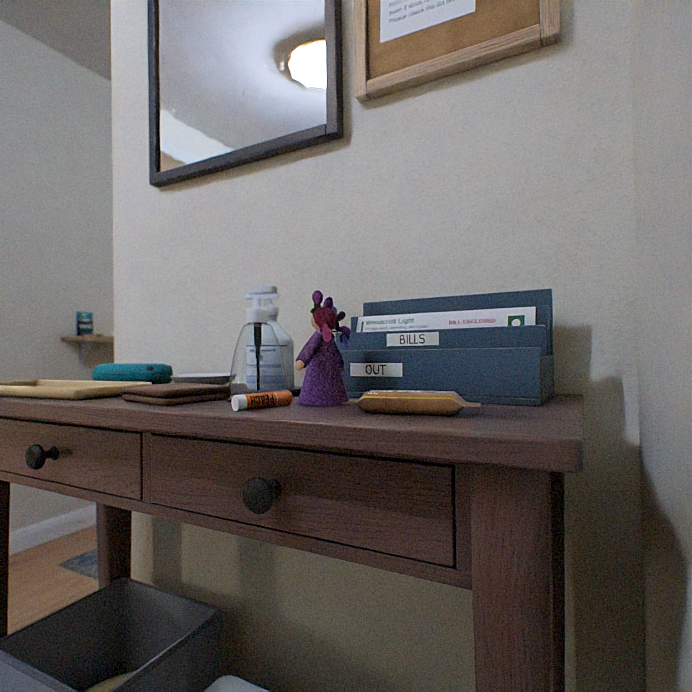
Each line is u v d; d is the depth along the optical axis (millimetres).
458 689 669
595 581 585
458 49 657
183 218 944
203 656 763
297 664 805
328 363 501
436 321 596
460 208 669
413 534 376
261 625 844
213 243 904
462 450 319
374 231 736
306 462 427
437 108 686
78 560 1879
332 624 771
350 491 405
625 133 571
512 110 635
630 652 566
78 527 2212
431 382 512
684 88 280
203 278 917
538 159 619
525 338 503
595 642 585
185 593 938
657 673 450
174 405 515
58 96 2180
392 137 721
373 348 599
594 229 587
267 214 840
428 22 678
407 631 707
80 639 843
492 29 635
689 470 289
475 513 339
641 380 529
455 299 629
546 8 594
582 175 593
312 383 494
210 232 908
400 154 715
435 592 686
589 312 589
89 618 859
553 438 294
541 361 461
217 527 483
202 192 919
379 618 730
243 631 864
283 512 439
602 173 582
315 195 790
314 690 788
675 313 323
